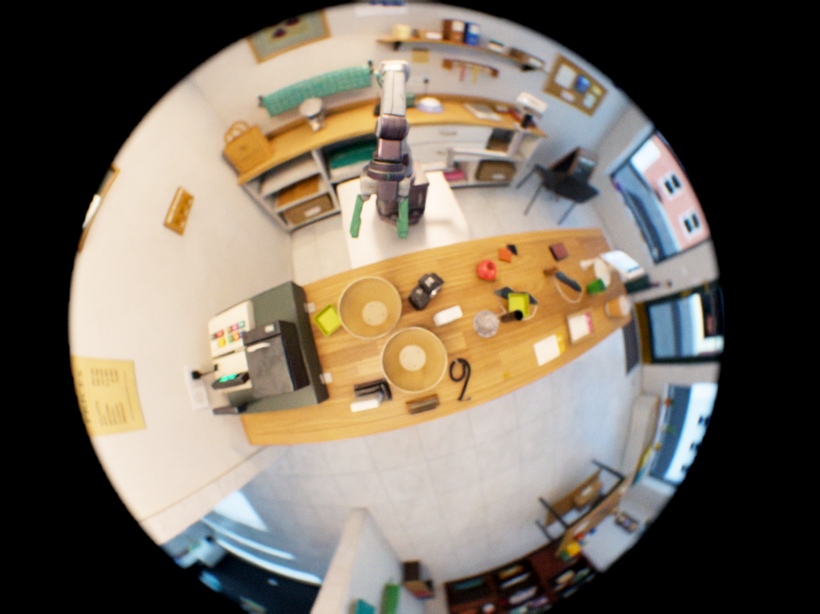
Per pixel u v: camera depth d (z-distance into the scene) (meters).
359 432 0.641
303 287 0.705
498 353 0.653
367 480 1.458
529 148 1.109
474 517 1.347
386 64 0.155
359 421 0.645
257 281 1.096
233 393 0.565
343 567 0.621
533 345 0.650
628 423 1.307
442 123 0.853
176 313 0.452
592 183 1.493
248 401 0.560
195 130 0.294
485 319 0.667
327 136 0.842
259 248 1.161
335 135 0.839
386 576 0.829
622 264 0.485
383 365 0.563
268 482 1.462
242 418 0.657
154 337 0.328
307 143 0.843
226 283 0.794
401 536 1.346
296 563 1.233
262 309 0.593
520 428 1.457
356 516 1.285
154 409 0.253
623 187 0.990
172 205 0.363
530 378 0.637
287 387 0.465
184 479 0.235
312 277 1.676
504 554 1.178
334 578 0.490
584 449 1.354
